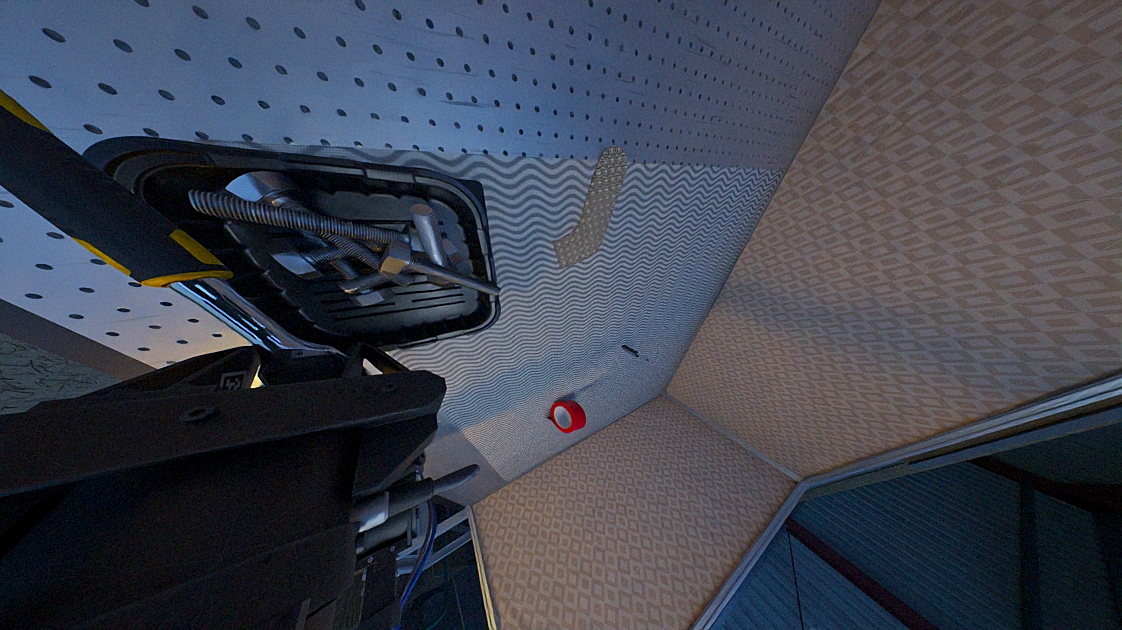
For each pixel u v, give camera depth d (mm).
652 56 258
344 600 1236
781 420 789
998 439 1199
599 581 629
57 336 174
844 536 3558
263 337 98
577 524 751
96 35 122
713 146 382
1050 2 289
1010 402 423
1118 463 3396
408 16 165
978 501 3855
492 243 294
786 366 708
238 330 94
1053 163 322
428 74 186
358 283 210
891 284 480
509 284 344
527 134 243
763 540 672
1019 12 303
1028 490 3874
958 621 2788
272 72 152
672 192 397
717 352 888
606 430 1076
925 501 3911
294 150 175
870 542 3475
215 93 147
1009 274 377
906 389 522
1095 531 3412
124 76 131
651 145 324
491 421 551
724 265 677
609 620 567
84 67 125
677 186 394
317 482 60
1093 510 3616
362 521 68
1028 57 309
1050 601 2869
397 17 167
